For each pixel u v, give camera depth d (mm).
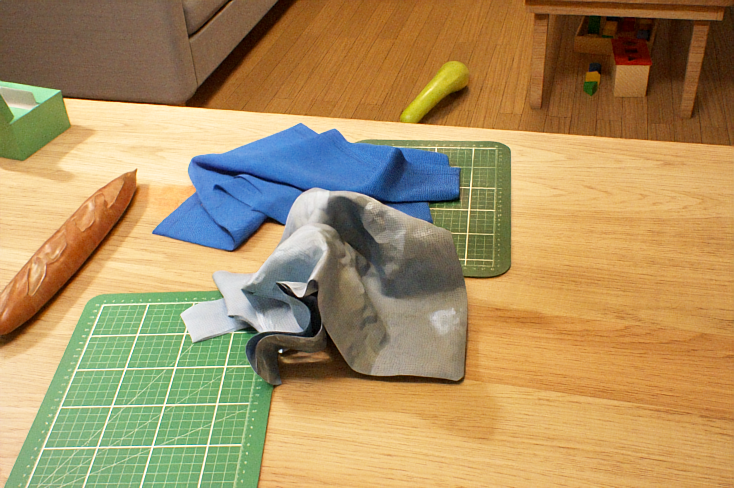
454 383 816
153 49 2548
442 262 891
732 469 718
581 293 912
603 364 825
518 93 2837
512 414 780
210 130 1257
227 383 829
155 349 875
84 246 995
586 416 773
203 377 838
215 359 858
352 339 834
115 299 945
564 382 809
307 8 3573
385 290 915
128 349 877
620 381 806
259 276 860
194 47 2686
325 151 1153
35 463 762
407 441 762
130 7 2485
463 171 1120
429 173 1105
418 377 825
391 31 3323
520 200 1061
